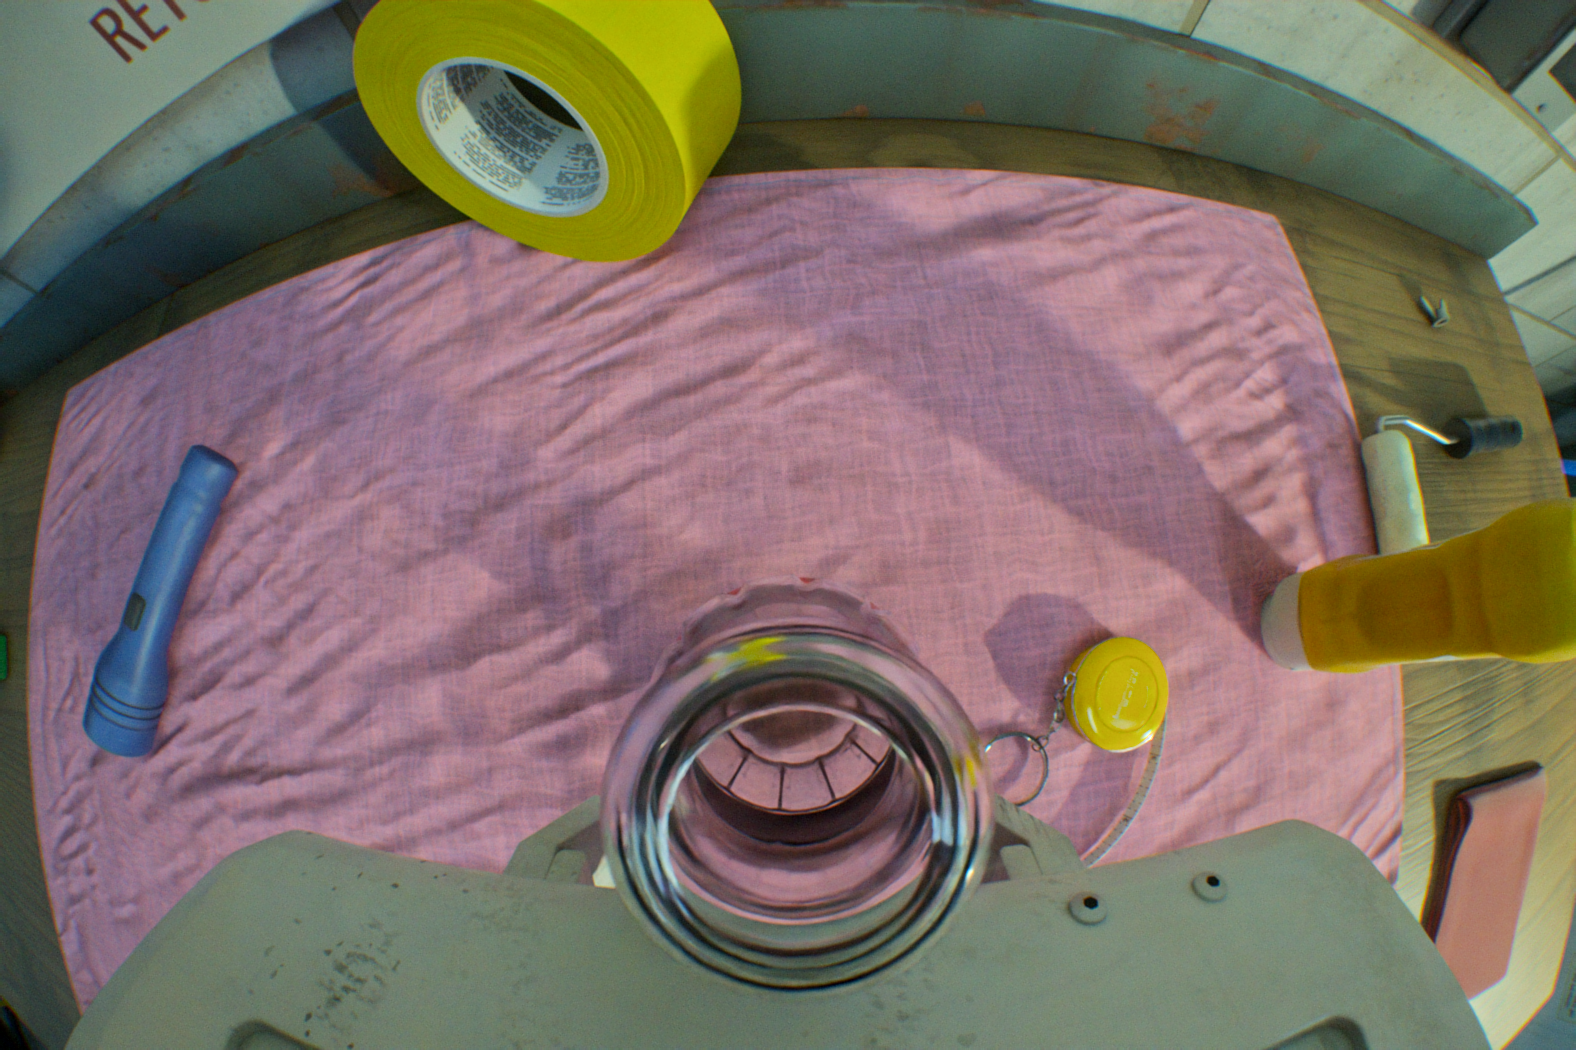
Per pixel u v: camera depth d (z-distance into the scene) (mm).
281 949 54
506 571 212
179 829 192
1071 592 203
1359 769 179
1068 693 190
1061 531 207
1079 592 202
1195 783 186
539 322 232
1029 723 194
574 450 220
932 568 206
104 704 164
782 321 227
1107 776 189
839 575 207
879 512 211
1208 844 73
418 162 187
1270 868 63
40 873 183
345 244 253
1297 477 207
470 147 187
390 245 247
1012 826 94
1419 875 164
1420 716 181
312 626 211
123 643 176
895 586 206
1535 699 172
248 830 193
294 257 255
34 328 214
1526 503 197
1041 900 69
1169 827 183
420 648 207
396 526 217
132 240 201
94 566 224
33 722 205
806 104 241
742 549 210
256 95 173
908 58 212
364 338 237
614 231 208
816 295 229
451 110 170
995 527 208
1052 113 237
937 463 214
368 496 221
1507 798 153
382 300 240
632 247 216
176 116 158
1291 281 227
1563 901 131
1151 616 199
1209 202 238
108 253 199
